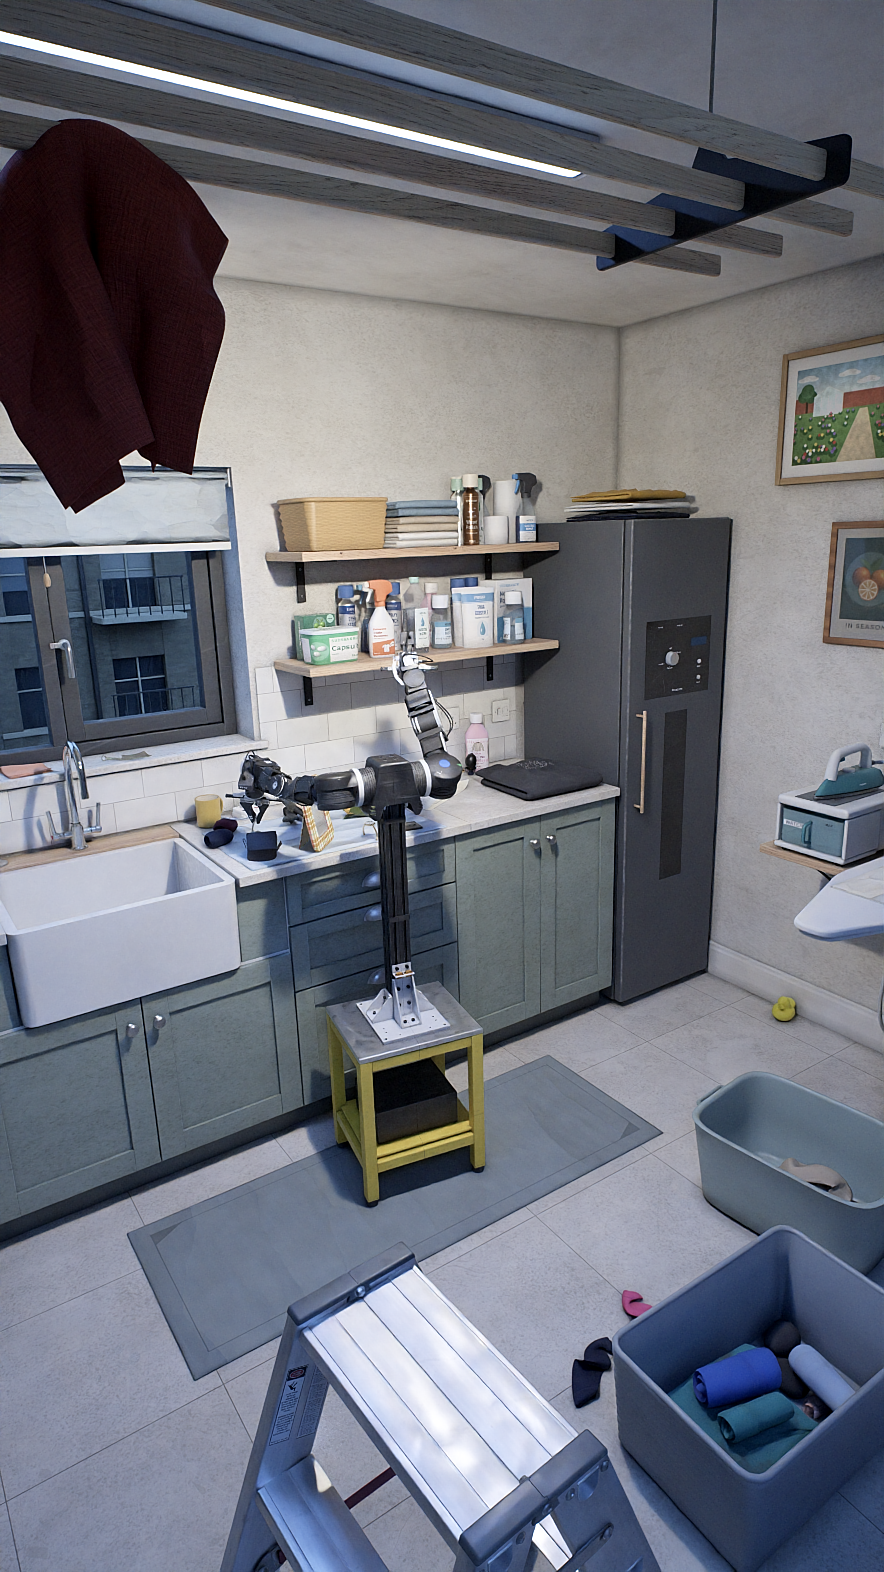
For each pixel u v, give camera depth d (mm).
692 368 3427
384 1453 1110
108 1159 2538
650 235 1339
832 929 2141
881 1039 3230
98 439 984
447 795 2518
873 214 2415
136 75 1579
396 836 2481
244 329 2866
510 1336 2145
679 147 1950
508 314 3382
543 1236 2446
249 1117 2765
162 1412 1985
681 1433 1685
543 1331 2156
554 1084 3105
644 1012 3563
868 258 2817
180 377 1028
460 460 3396
